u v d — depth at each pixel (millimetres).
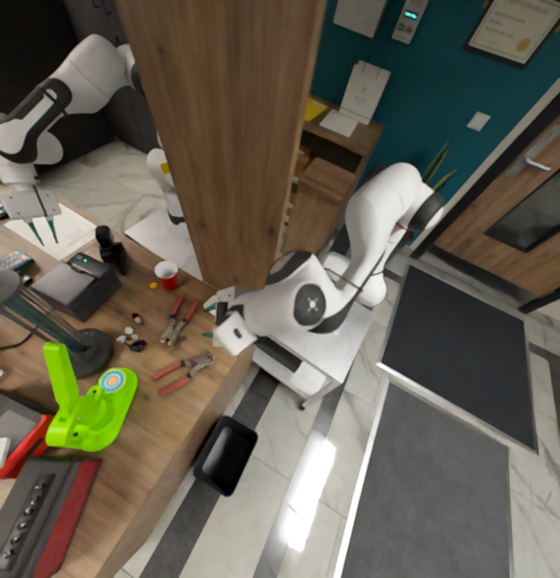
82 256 923
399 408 1700
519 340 2178
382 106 1793
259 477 1378
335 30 1645
